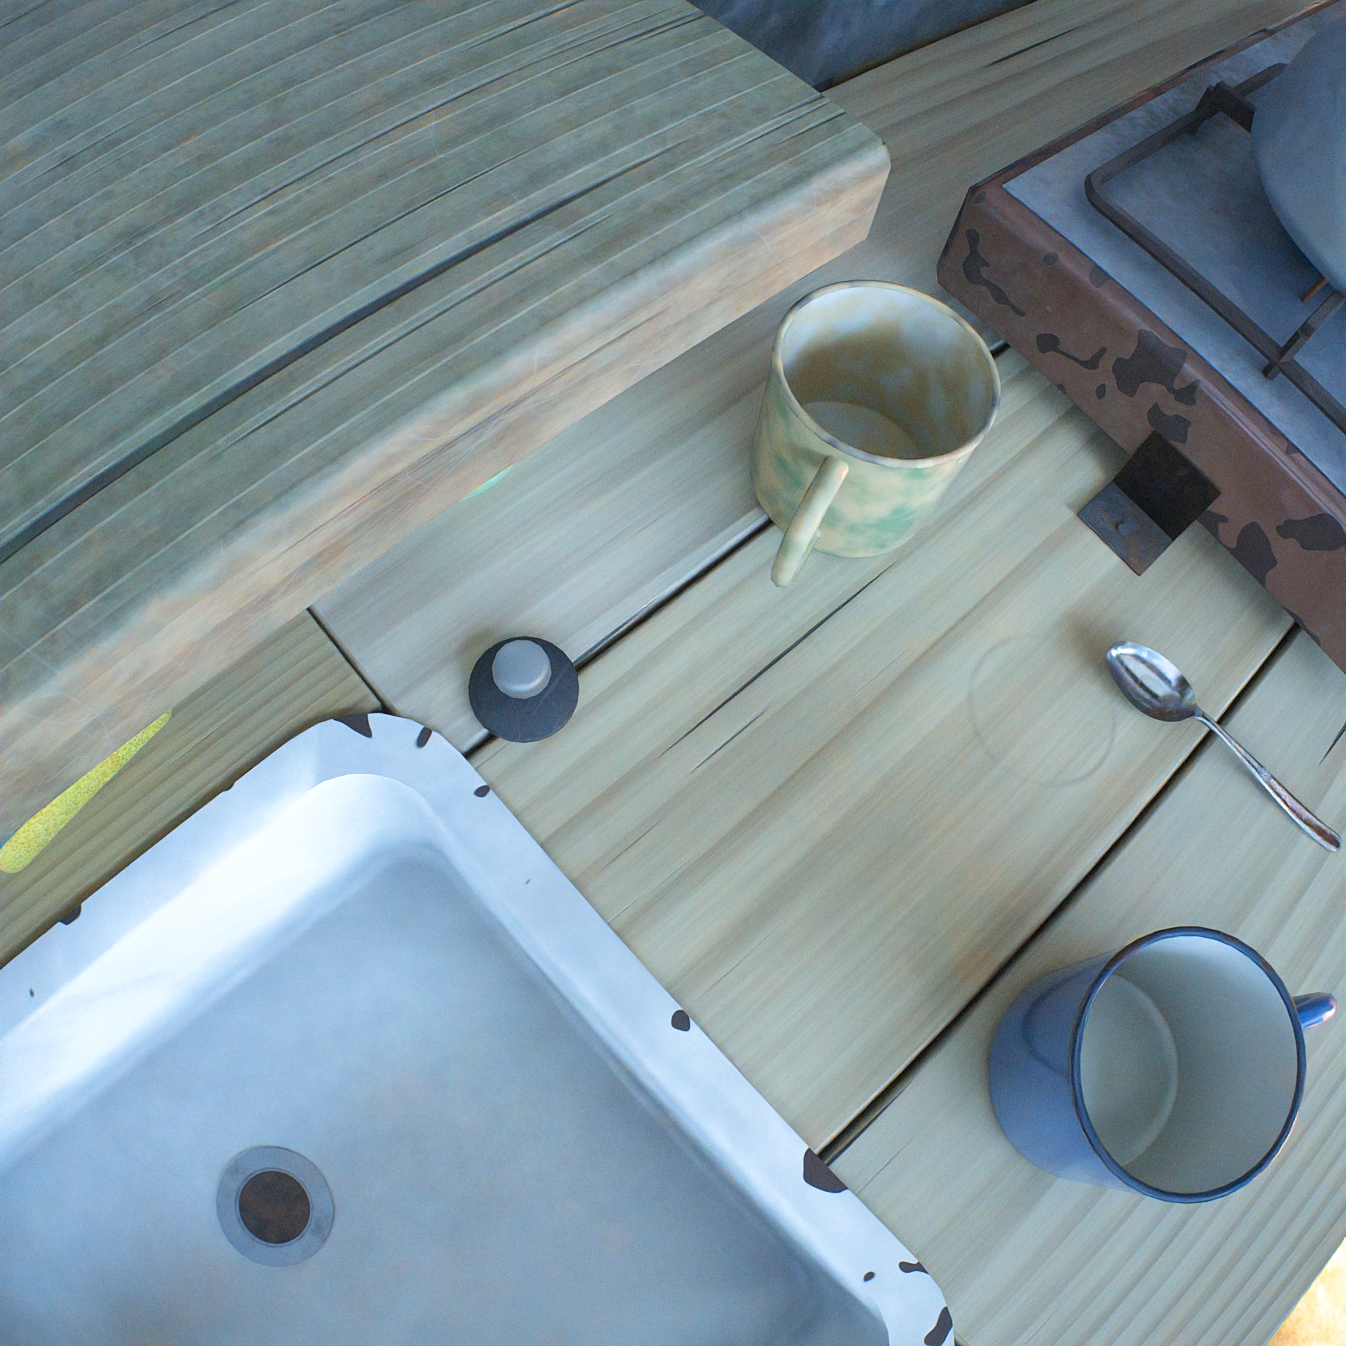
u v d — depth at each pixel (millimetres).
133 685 98
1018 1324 328
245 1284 408
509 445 117
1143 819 407
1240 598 450
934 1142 351
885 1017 367
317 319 106
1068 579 443
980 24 599
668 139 121
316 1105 443
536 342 108
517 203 115
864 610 427
